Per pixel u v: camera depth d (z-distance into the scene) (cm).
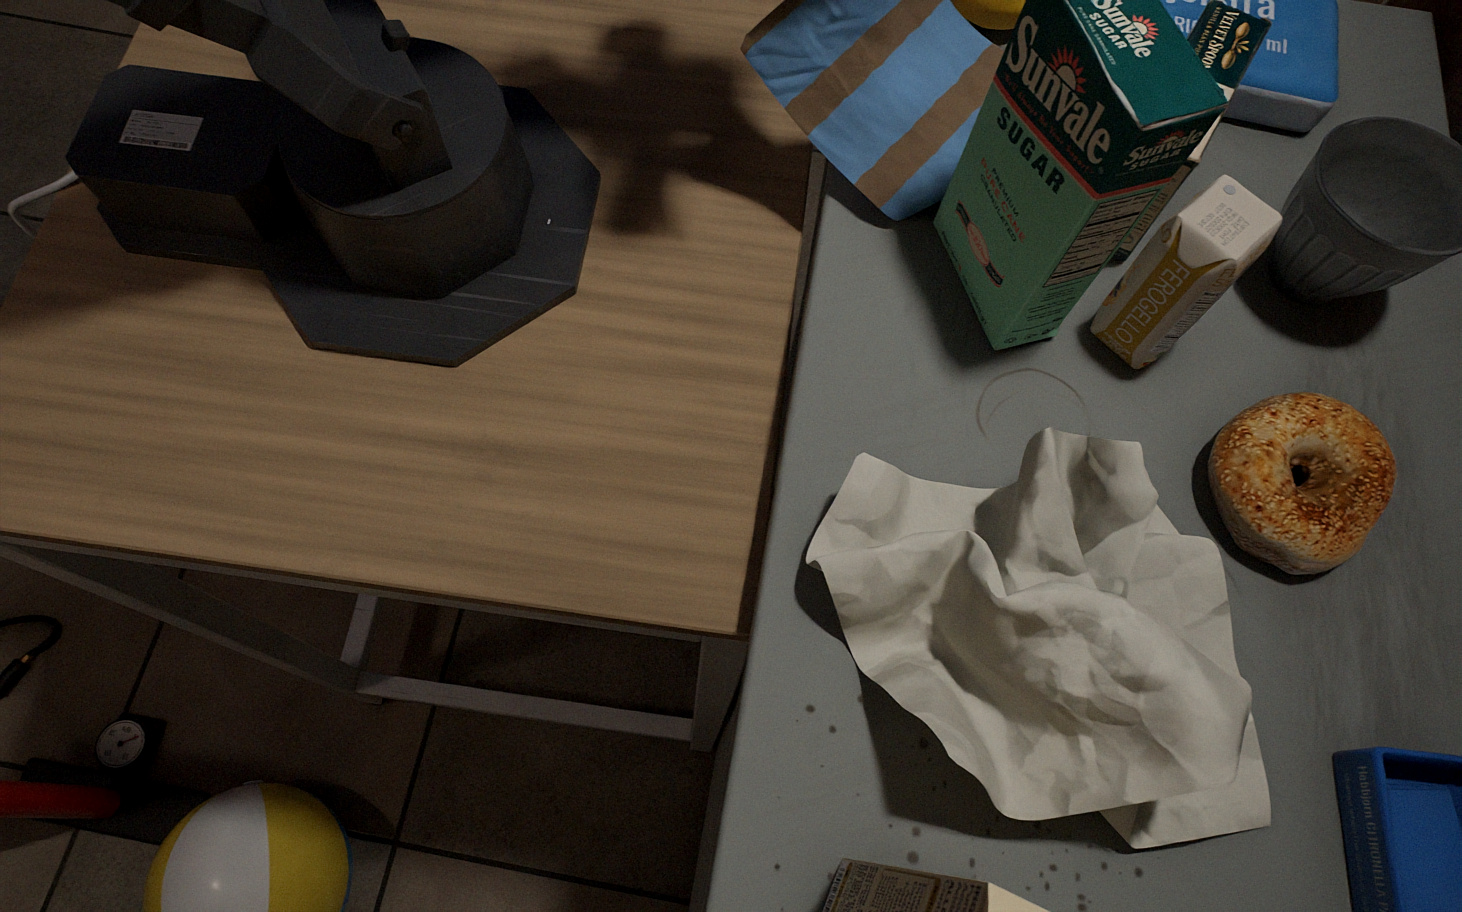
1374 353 51.4
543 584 49.4
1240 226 41.9
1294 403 46.4
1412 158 48.3
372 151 49.5
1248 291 52.7
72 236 56.4
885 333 50.9
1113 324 48.8
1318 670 44.7
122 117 53.2
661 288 56.4
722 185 59.4
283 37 39.8
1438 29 63.1
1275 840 41.7
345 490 50.9
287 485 50.9
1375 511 45.1
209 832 100.2
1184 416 49.6
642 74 62.6
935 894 25.1
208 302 55.0
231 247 55.5
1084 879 40.8
